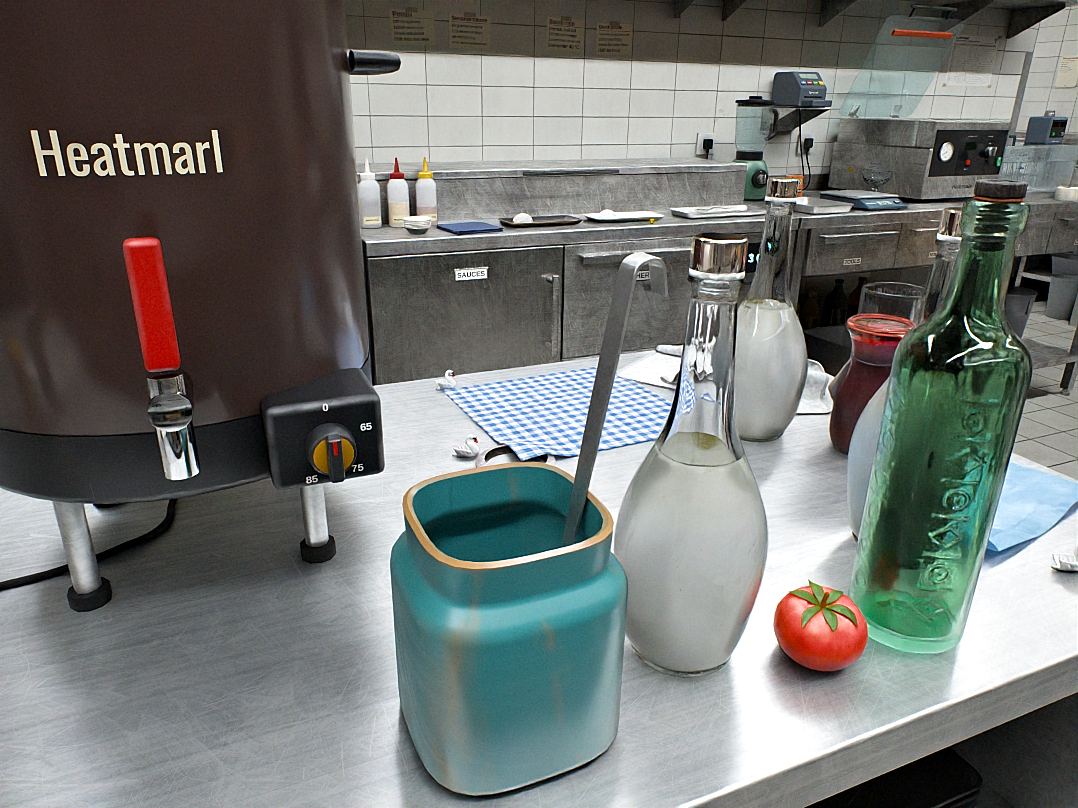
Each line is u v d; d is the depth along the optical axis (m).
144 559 0.608
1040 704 0.517
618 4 2.765
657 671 0.494
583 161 2.758
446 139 2.687
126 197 0.422
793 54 3.124
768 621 0.543
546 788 0.409
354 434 0.506
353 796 0.402
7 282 0.431
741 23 2.984
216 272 0.457
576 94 2.818
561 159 2.882
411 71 2.564
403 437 0.835
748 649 0.515
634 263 0.384
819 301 3.641
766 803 0.425
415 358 2.169
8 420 0.468
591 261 2.248
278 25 0.448
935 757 0.819
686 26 2.898
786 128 3.225
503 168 2.418
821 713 0.461
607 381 0.400
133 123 0.411
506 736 0.384
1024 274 5.240
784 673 0.494
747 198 2.943
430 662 0.374
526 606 0.369
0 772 0.414
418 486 0.429
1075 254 5.232
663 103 2.969
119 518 0.667
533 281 2.233
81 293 0.434
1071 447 3.009
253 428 0.501
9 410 0.465
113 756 0.425
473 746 0.383
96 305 0.437
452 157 2.717
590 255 2.246
